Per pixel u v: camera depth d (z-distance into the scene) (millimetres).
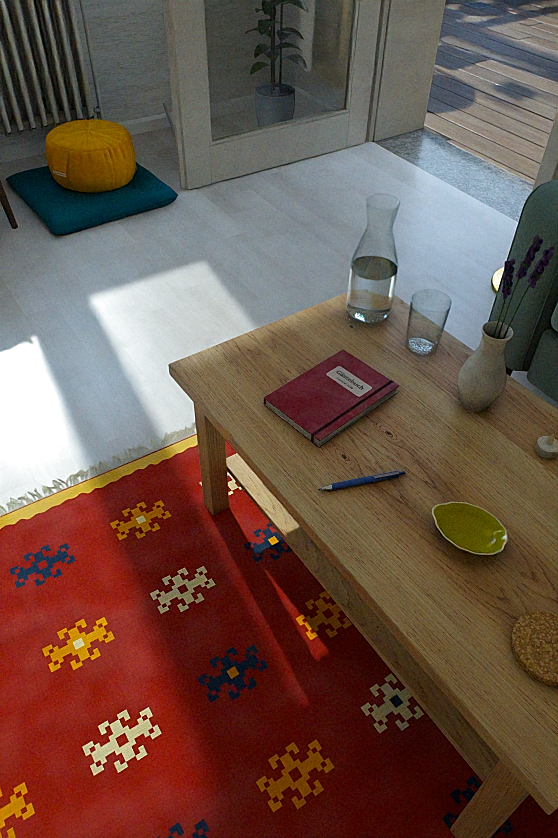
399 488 1033
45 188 2528
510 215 2565
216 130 3112
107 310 2074
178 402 1780
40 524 1481
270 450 1085
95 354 1918
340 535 967
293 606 1345
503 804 880
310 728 1177
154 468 1603
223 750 1148
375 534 970
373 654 1276
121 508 1516
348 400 1149
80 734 1164
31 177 2601
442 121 3239
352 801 1097
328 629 1311
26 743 1152
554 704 799
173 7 2214
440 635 858
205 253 2329
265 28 2727
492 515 963
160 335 1988
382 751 1152
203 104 2476
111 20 2734
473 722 796
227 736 1165
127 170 2493
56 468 1605
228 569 1405
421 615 878
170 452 1642
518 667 830
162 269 2249
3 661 1255
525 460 1080
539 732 775
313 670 1251
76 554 1426
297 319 1347
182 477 1584
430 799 1101
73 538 1455
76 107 2746
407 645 863
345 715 1194
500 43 4155
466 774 1129
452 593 903
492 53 4007
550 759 755
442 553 948
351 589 1218
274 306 2107
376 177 2786
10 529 1470
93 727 1172
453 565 934
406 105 3029
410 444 1101
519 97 3484
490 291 2188
